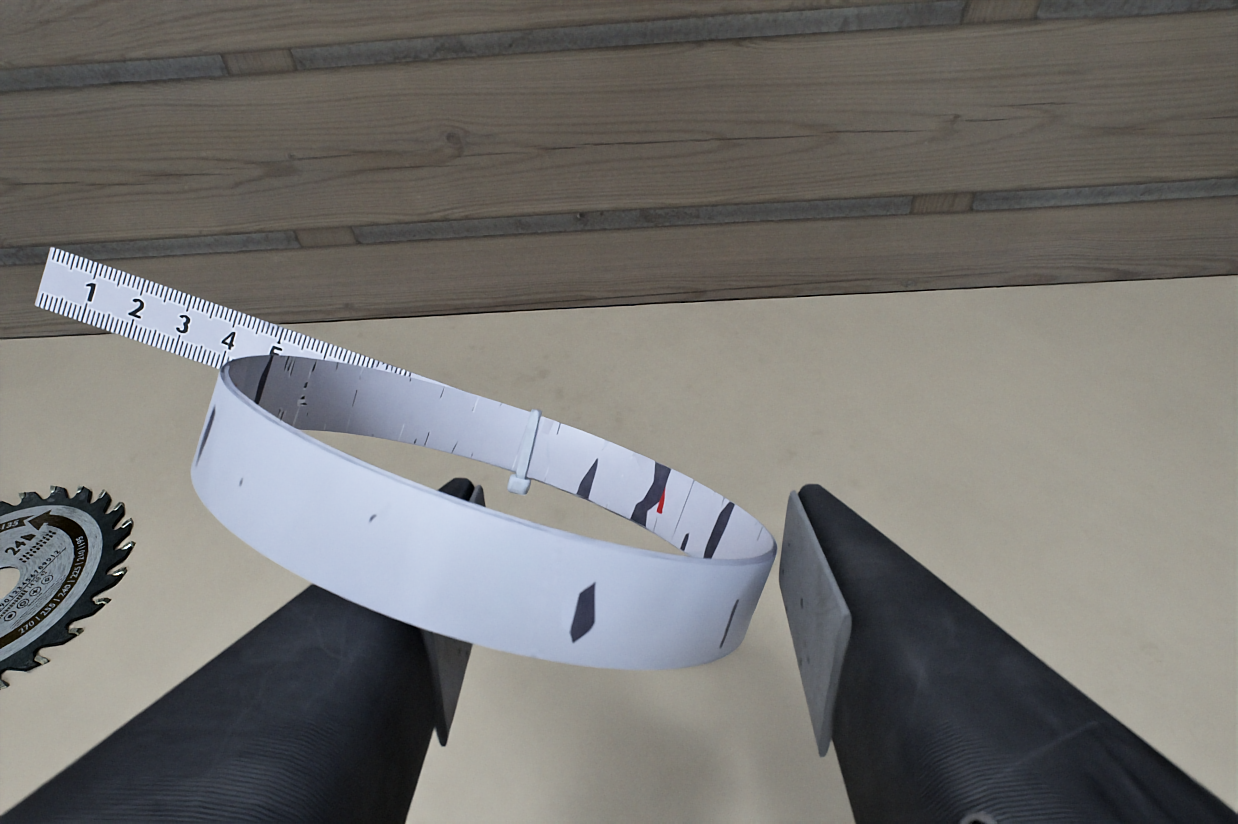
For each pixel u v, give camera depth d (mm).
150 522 301
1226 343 335
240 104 308
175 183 334
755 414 322
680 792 215
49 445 338
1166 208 343
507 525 69
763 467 301
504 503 296
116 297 147
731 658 243
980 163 327
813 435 311
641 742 226
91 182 334
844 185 335
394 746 65
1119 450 295
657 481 140
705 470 302
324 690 60
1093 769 52
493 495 300
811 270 369
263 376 109
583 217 348
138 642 262
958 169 329
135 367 375
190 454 328
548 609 71
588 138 319
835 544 83
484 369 356
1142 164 327
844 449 305
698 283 375
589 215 347
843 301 375
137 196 339
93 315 148
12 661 258
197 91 304
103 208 343
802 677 87
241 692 59
